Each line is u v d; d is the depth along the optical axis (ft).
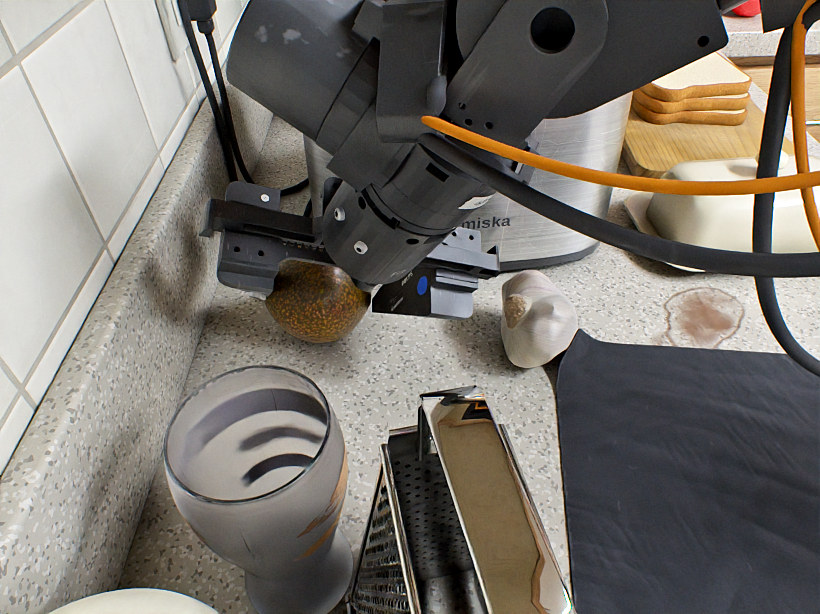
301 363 1.396
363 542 0.816
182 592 1.020
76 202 1.052
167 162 1.458
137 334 1.123
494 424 0.509
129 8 1.278
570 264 1.639
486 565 0.422
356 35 0.674
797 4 0.510
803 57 0.544
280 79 0.696
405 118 0.633
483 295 1.555
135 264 1.159
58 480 0.861
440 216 0.802
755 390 1.303
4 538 0.758
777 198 1.511
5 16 0.878
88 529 0.936
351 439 1.239
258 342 1.449
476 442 0.496
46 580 0.826
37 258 0.937
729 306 1.503
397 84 0.631
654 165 1.898
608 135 1.374
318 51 0.673
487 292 1.563
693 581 1.010
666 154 1.947
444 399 0.537
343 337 1.455
